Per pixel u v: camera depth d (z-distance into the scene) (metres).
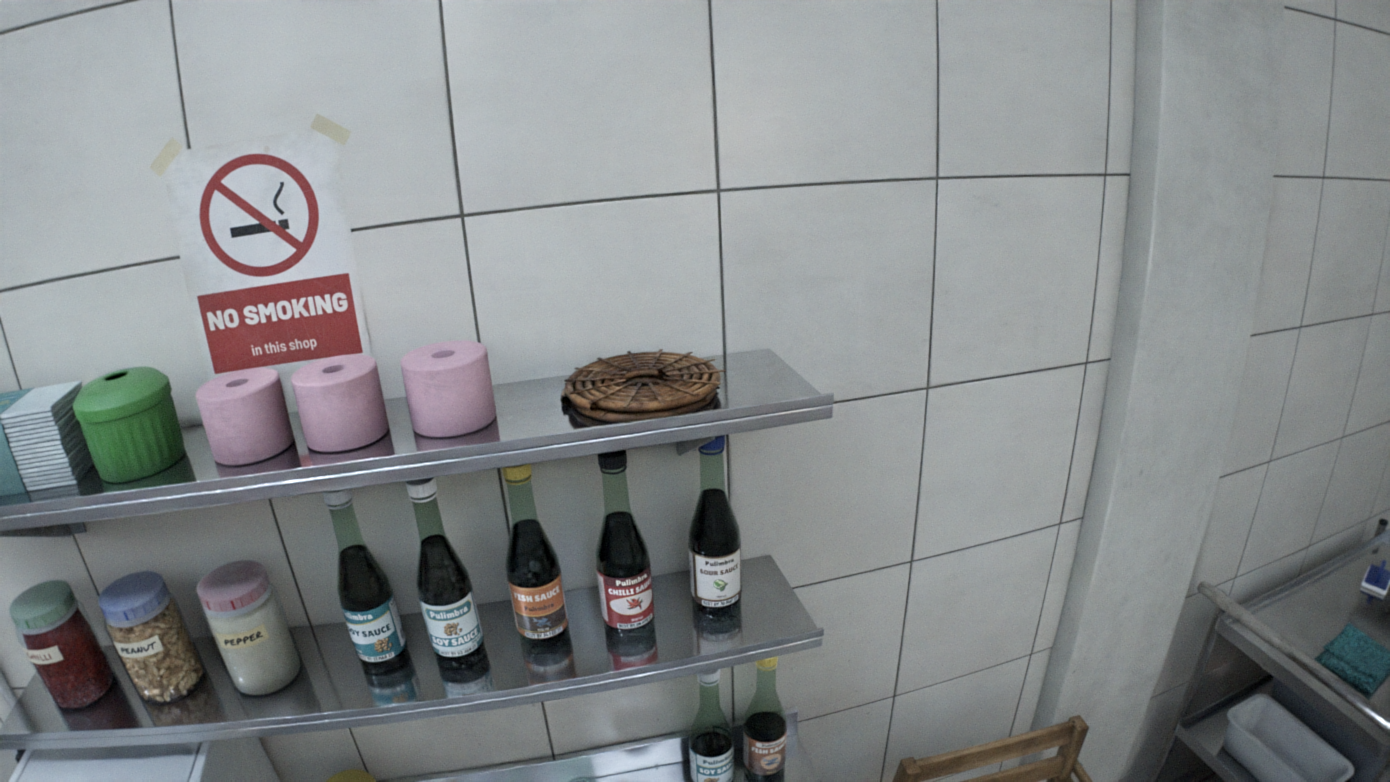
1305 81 1.067
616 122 0.863
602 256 0.915
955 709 1.367
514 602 0.919
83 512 0.668
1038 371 1.128
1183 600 1.352
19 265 0.744
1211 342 1.124
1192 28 0.917
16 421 0.672
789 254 0.967
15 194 0.716
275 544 0.944
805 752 1.216
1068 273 1.077
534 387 0.914
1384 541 1.518
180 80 0.731
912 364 1.067
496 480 0.985
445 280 0.882
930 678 1.313
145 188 0.759
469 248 0.875
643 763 1.199
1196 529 1.282
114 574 0.902
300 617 0.989
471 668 0.909
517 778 1.153
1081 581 1.276
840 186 0.951
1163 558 1.283
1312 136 1.111
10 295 0.752
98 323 0.794
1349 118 1.121
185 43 0.717
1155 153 0.982
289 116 0.775
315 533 0.952
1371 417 1.442
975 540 1.215
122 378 0.714
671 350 0.977
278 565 0.955
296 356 0.868
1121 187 1.048
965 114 0.953
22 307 0.761
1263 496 1.406
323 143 0.793
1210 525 1.383
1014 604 1.298
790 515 1.108
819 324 1.011
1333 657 1.188
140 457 0.717
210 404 0.721
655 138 0.879
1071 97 0.978
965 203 0.998
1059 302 1.091
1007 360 1.104
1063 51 0.951
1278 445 1.361
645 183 0.895
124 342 0.810
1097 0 0.935
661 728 1.203
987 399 1.120
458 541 1.003
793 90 0.894
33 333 0.775
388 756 1.106
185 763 0.805
